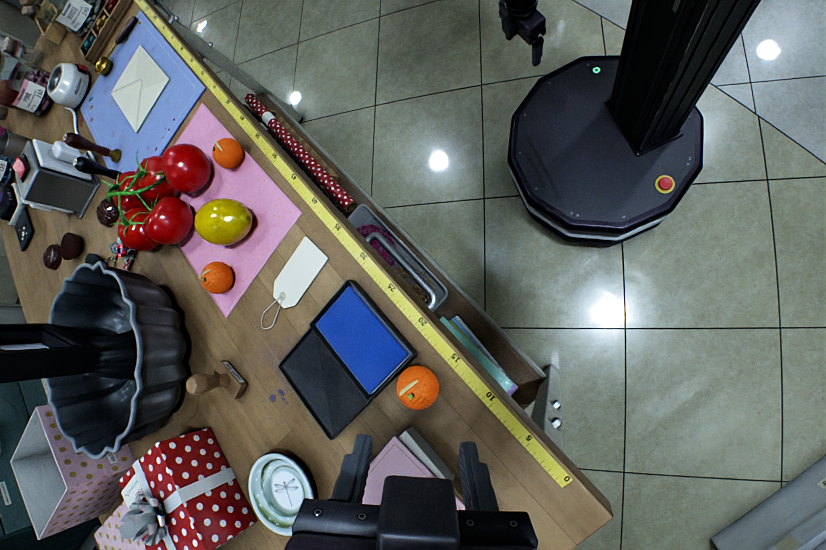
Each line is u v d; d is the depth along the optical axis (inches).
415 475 13.50
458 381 14.19
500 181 50.44
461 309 40.20
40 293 26.60
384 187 56.49
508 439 13.34
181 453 16.08
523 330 47.63
